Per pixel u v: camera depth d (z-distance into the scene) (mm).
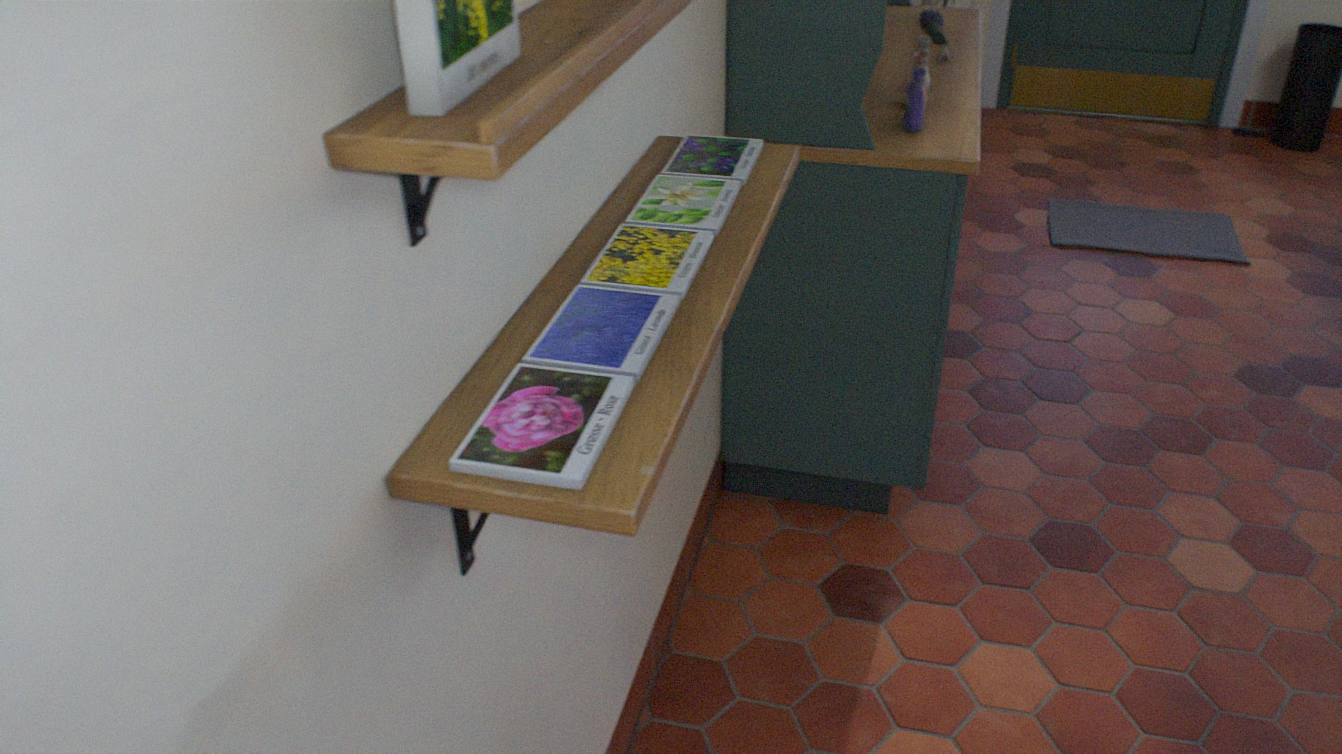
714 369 2099
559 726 1338
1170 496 2305
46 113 449
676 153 1367
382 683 836
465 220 886
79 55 463
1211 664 1883
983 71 4608
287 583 684
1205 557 2131
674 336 974
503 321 996
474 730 1047
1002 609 2017
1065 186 3875
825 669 1896
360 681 799
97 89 476
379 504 797
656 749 1750
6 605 459
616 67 848
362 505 771
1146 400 2636
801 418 2183
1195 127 4452
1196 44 4328
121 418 518
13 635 465
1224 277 3223
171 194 534
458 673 989
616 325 974
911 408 2104
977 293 3146
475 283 922
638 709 1791
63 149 461
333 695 760
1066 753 1726
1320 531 2191
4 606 458
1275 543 2162
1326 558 2118
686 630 1984
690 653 1936
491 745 1100
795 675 1885
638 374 906
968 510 2276
